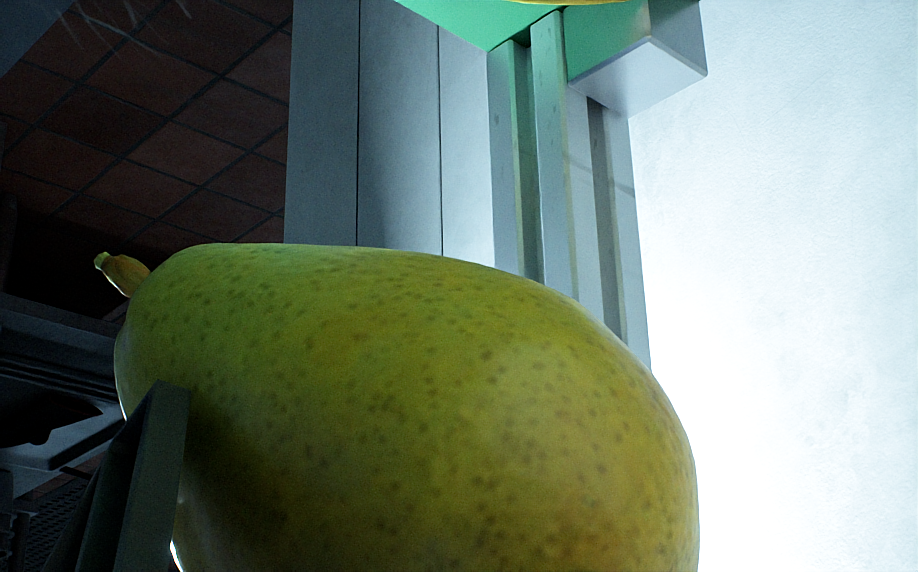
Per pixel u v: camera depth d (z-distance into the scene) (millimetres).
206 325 170
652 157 778
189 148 2130
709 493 675
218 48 1888
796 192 687
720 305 705
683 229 742
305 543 152
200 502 163
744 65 742
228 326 168
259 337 165
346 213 1021
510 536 148
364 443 152
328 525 151
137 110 2026
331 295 167
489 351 158
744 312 691
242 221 2357
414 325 161
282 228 2386
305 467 154
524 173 486
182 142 2113
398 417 152
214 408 163
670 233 749
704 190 738
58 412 2433
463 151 925
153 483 140
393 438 151
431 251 921
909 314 616
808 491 630
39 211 2304
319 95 1107
